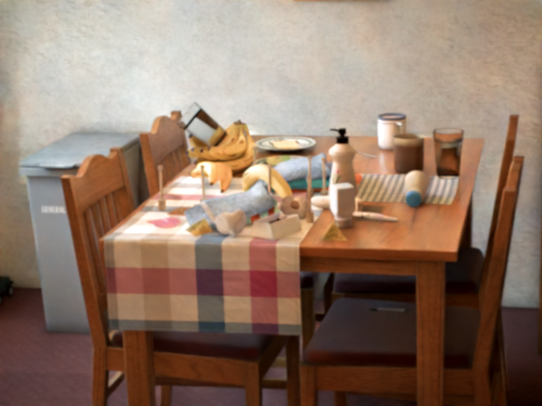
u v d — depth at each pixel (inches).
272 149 147.41
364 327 121.86
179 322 114.31
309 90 179.47
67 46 185.18
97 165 127.00
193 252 112.36
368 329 121.37
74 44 184.90
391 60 175.96
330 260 111.62
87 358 166.78
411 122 177.64
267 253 110.93
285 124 181.47
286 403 150.75
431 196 125.30
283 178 124.64
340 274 140.31
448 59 174.34
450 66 174.54
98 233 126.25
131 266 113.88
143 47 182.87
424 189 122.81
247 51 179.85
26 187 192.22
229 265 111.96
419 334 111.50
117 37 183.30
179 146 151.14
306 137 155.34
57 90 187.20
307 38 177.53
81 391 156.14
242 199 117.48
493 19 171.80
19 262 195.70
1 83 188.80
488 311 113.88
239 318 113.05
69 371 162.58
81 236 121.62
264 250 110.94
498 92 174.16
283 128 181.68
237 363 119.84
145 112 185.28
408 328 121.20
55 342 172.93
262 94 180.98
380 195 126.49
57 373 162.04
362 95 178.15
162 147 144.58
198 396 153.53
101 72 185.13
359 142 151.58
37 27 185.39
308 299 139.48
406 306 127.82
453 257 107.80
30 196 171.22
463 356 116.14
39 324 180.08
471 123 176.00
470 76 174.35
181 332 123.13
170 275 113.36
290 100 180.40
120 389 156.39
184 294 113.54
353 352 117.56
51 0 183.91
